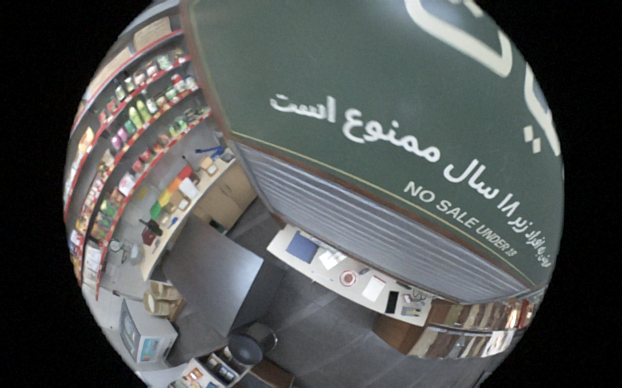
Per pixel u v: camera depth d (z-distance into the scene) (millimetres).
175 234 1091
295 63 125
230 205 1730
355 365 957
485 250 142
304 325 1296
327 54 103
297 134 217
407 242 292
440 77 67
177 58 515
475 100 58
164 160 1041
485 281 193
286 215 649
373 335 1165
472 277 224
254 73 156
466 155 97
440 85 72
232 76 174
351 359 1014
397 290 739
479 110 60
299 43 102
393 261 416
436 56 56
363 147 173
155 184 1019
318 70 122
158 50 358
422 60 66
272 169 376
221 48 130
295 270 1655
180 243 969
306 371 943
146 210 970
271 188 489
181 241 979
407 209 208
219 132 1380
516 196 63
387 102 115
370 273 819
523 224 60
